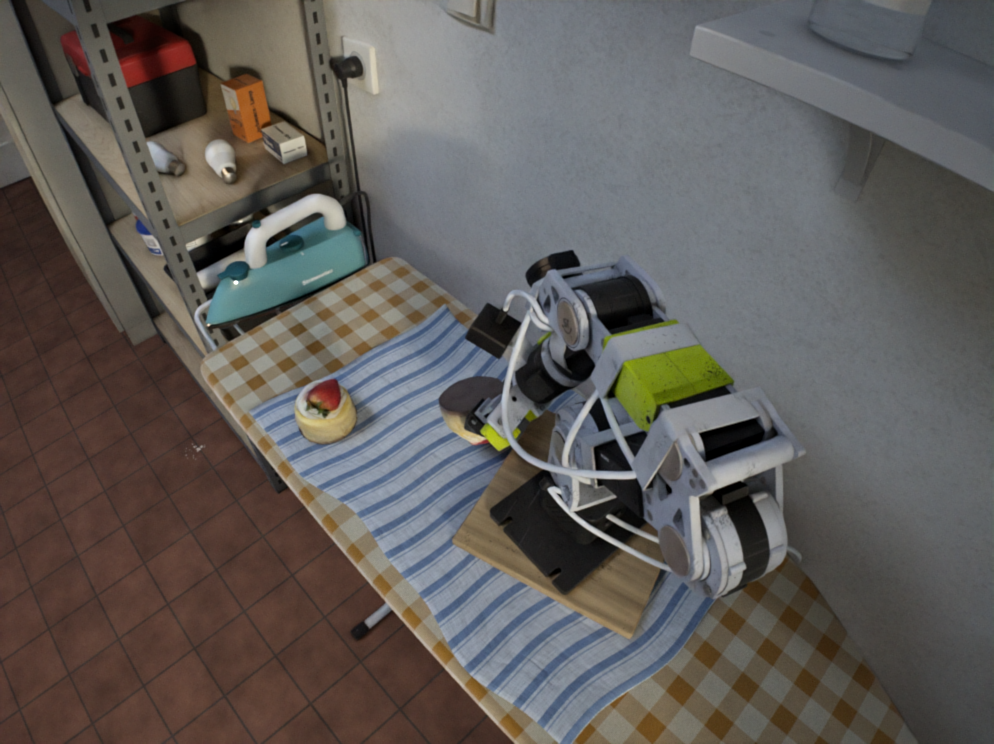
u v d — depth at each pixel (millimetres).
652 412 402
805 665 579
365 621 1413
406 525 677
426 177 1030
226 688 1302
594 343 474
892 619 745
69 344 2015
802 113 518
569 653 587
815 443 707
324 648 1384
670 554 407
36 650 1308
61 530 1536
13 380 1889
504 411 518
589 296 474
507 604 620
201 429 1798
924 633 712
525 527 656
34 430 1756
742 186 607
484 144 873
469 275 1094
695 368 419
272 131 1155
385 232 1247
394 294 942
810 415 692
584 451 530
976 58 387
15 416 1787
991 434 527
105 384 1899
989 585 602
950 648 688
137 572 1476
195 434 1784
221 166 1084
